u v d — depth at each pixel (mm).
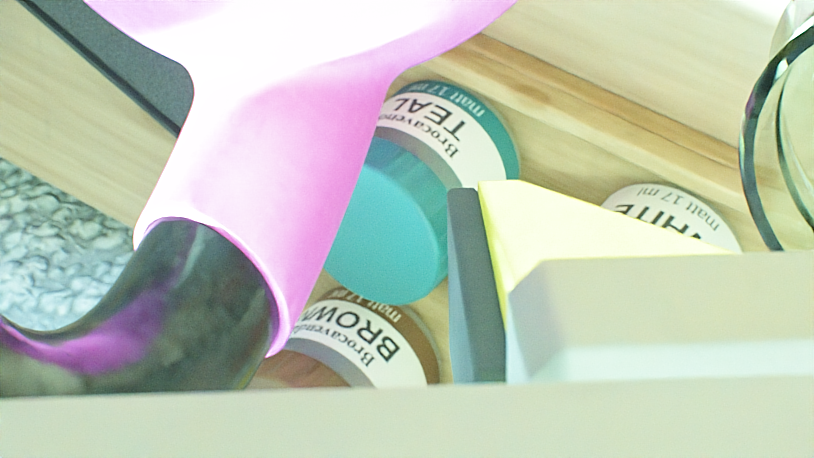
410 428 52
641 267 71
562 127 384
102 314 284
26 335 262
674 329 65
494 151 396
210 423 53
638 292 68
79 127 511
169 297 286
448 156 386
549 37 393
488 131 396
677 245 88
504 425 52
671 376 63
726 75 372
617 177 395
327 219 306
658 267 71
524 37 397
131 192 515
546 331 66
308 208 301
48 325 521
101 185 521
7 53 511
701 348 63
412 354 412
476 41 399
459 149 388
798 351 63
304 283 302
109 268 540
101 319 283
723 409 53
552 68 395
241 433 52
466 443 51
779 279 69
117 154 508
